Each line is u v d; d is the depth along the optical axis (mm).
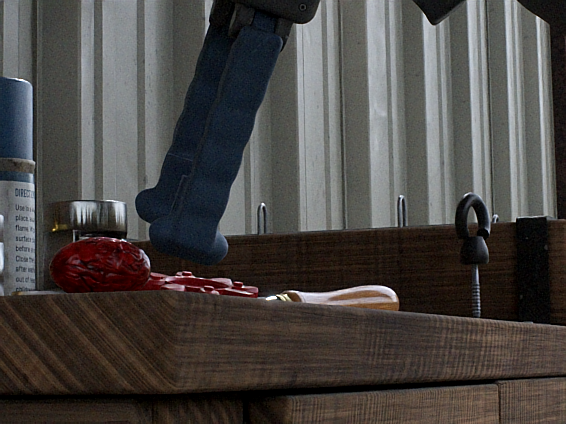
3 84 998
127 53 1801
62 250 659
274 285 1446
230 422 697
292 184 2187
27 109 1010
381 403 829
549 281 1359
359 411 797
